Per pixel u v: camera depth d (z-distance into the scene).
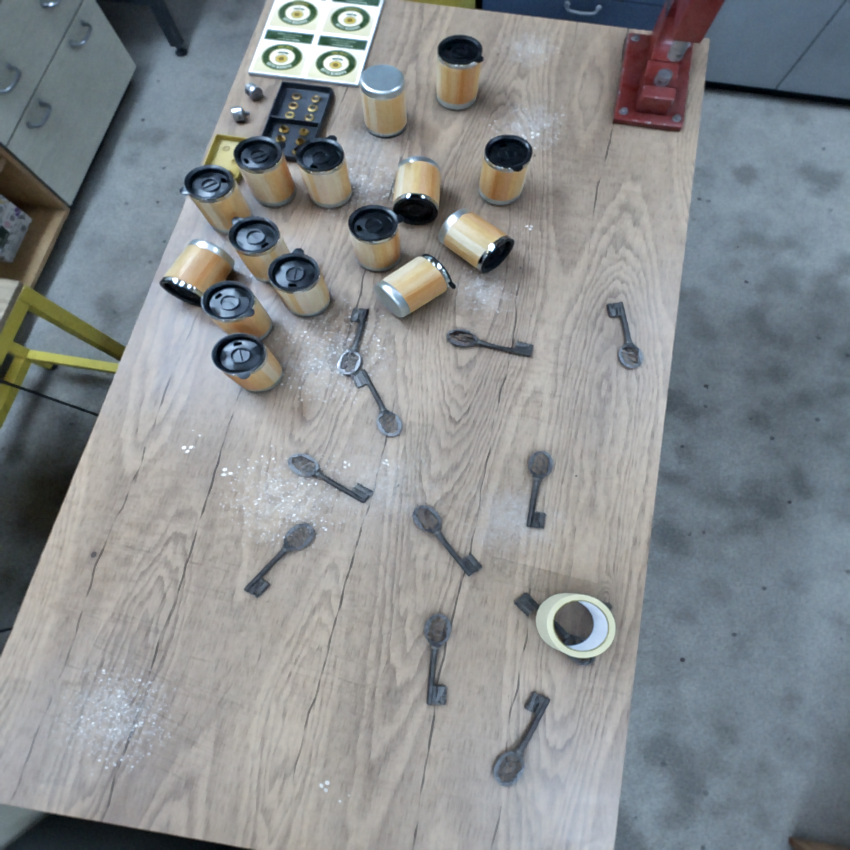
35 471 1.715
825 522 1.689
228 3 2.222
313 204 0.960
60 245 1.925
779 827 1.476
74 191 1.880
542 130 1.004
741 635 1.602
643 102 0.977
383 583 0.794
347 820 0.716
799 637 1.602
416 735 0.743
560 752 0.738
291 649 0.770
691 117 1.014
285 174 0.896
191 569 0.797
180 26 2.189
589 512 0.822
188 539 0.808
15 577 1.631
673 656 1.586
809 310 1.878
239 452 0.843
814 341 1.847
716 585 1.638
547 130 1.004
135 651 0.768
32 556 1.647
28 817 0.830
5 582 1.627
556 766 0.734
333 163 0.868
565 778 0.730
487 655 0.769
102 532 0.810
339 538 0.810
